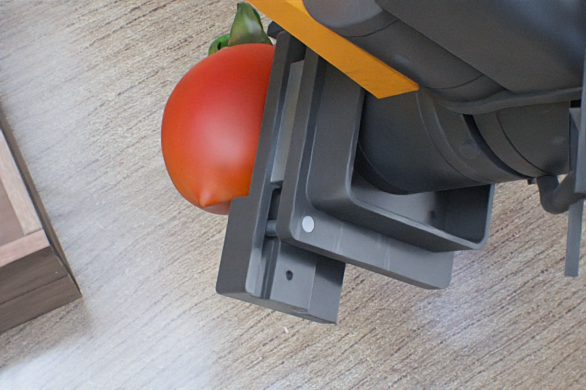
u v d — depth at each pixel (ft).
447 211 1.291
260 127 1.301
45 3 2.037
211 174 1.298
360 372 1.936
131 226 1.960
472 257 1.997
